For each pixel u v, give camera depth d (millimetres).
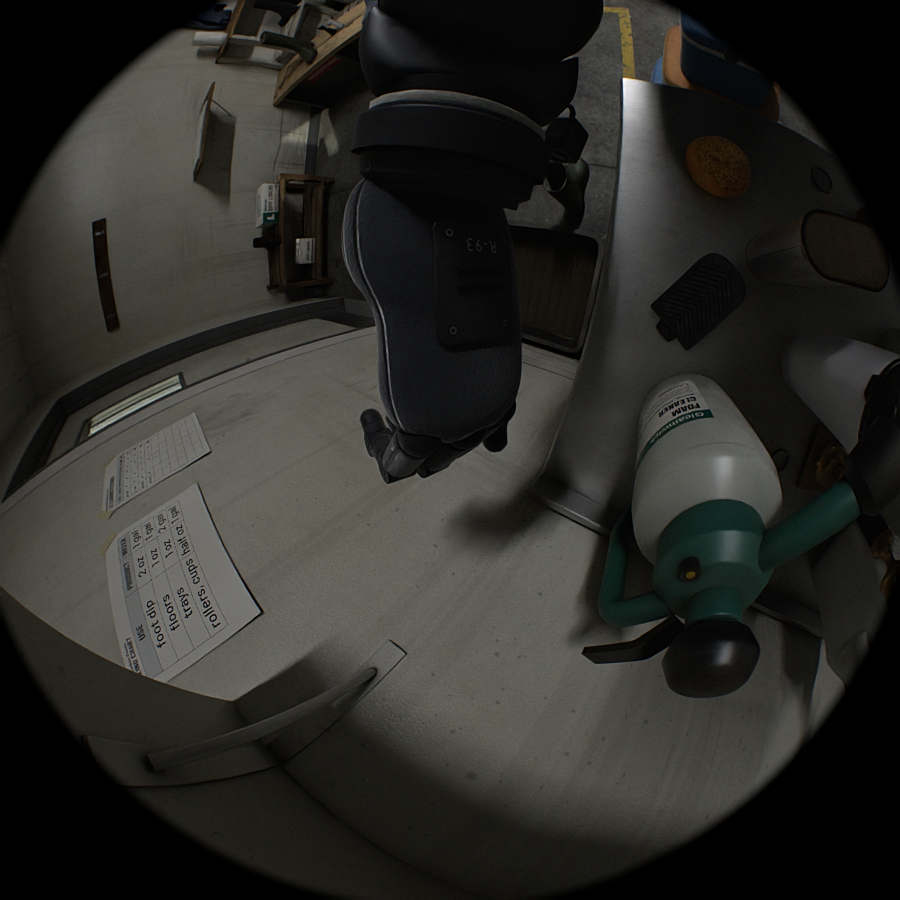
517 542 348
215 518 312
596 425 337
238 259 1435
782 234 60
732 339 183
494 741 146
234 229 1287
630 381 285
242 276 1527
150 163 517
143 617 156
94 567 163
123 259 733
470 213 70
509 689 191
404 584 288
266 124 935
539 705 174
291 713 102
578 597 277
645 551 163
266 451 447
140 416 474
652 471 157
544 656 219
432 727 158
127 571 190
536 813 74
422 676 202
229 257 1371
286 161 1257
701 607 80
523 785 103
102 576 162
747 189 93
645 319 245
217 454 421
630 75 310
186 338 1080
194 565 242
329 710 156
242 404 571
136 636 133
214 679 144
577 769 108
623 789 73
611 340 281
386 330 84
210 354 1146
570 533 361
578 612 260
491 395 107
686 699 136
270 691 157
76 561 147
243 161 1020
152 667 116
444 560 320
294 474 412
